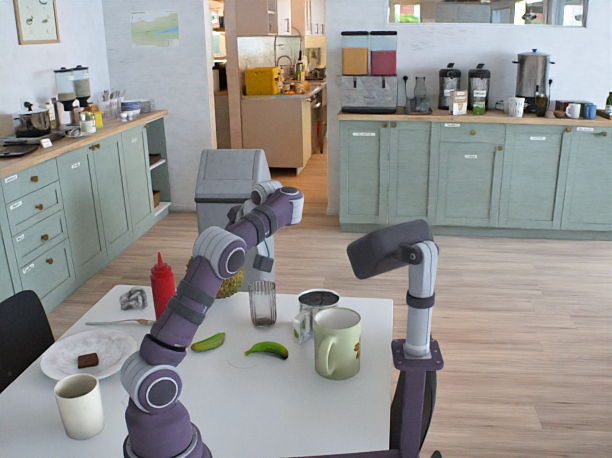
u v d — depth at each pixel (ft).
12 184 8.462
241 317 4.581
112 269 11.822
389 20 34.000
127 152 12.422
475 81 12.726
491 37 12.866
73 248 10.330
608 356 8.084
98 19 13.942
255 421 3.311
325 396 3.537
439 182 12.705
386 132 12.512
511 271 11.230
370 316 4.546
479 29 12.850
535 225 12.672
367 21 13.211
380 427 3.228
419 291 2.052
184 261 12.178
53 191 9.648
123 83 14.707
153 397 2.208
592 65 12.680
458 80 12.836
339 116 12.493
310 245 12.935
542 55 11.970
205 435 3.190
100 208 11.322
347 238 13.317
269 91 18.428
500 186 12.502
